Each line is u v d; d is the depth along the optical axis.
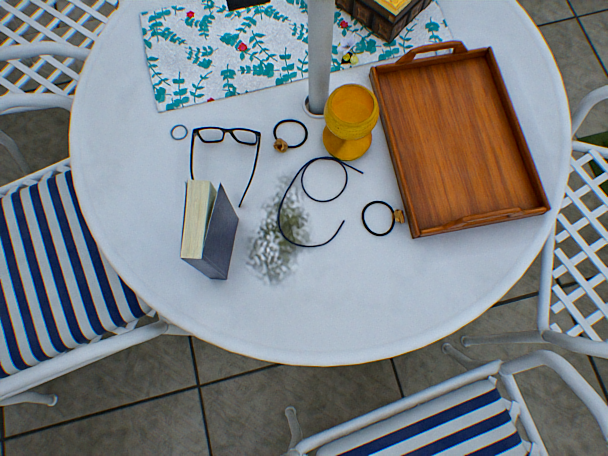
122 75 0.845
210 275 0.691
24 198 1.035
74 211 1.022
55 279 0.975
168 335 1.380
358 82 0.834
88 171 0.788
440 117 0.803
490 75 0.827
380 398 1.318
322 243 0.744
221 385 1.334
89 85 0.840
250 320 0.709
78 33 1.714
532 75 0.834
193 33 0.867
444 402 0.904
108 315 0.956
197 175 0.783
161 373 1.347
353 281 0.725
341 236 0.747
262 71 0.839
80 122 0.816
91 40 1.205
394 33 0.827
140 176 0.784
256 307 0.715
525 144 0.761
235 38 0.855
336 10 0.878
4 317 0.955
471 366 1.112
